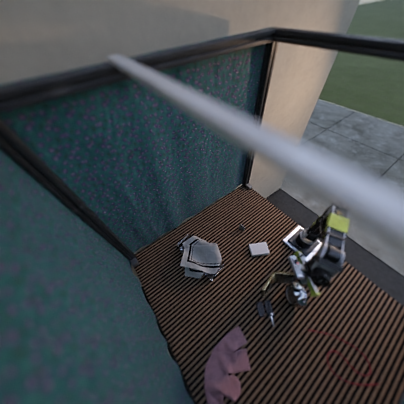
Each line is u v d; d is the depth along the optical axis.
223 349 0.835
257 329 0.880
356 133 3.399
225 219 1.301
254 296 0.973
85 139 0.589
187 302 0.970
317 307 0.927
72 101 0.509
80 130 0.565
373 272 1.811
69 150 0.583
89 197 0.727
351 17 1.195
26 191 0.464
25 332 0.247
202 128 0.867
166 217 1.138
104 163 0.677
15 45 0.458
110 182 0.744
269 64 0.819
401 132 3.350
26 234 0.368
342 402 0.717
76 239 0.573
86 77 0.459
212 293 0.993
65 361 0.277
